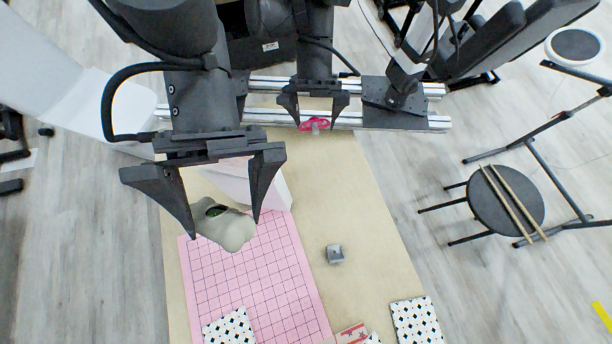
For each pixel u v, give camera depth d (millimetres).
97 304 1154
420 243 1280
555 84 1703
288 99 324
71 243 1258
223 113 187
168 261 549
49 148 1463
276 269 542
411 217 1332
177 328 500
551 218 1340
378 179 1415
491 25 1115
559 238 1300
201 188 616
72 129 1028
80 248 1249
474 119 1583
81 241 1262
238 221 235
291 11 269
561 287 1208
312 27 297
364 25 1905
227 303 516
